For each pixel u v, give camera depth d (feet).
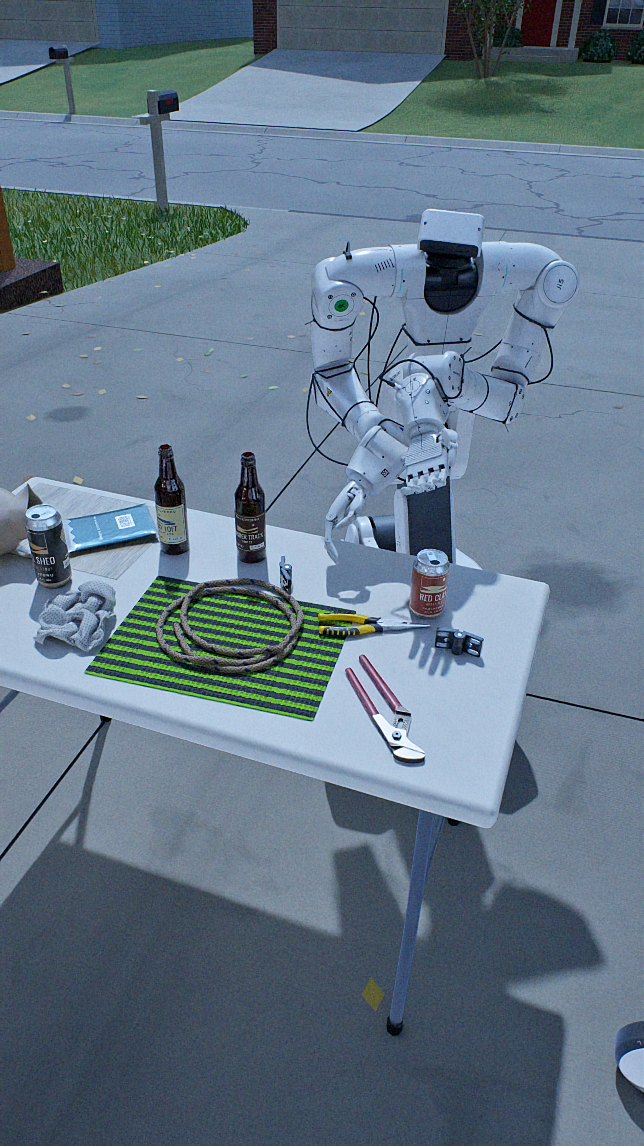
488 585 5.311
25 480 11.406
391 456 5.315
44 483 6.323
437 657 4.719
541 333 5.844
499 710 4.373
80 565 5.415
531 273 5.635
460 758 4.091
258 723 4.265
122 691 4.445
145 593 5.163
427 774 4.003
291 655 4.698
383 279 5.455
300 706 4.361
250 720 4.282
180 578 5.319
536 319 5.795
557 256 5.685
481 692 4.485
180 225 30.810
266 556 5.545
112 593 4.939
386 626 4.883
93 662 4.621
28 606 5.049
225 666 4.554
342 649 4.763
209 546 5.635
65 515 5.933
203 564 5.454
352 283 5.464
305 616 4.998
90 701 4.433
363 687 4.502
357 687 4.453
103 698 4.412
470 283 5.658
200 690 4.449
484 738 4.205
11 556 5.494
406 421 4.984
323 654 4.710
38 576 5.146
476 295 5.671
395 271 5.444
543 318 5.791
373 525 7.995
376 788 4.006
